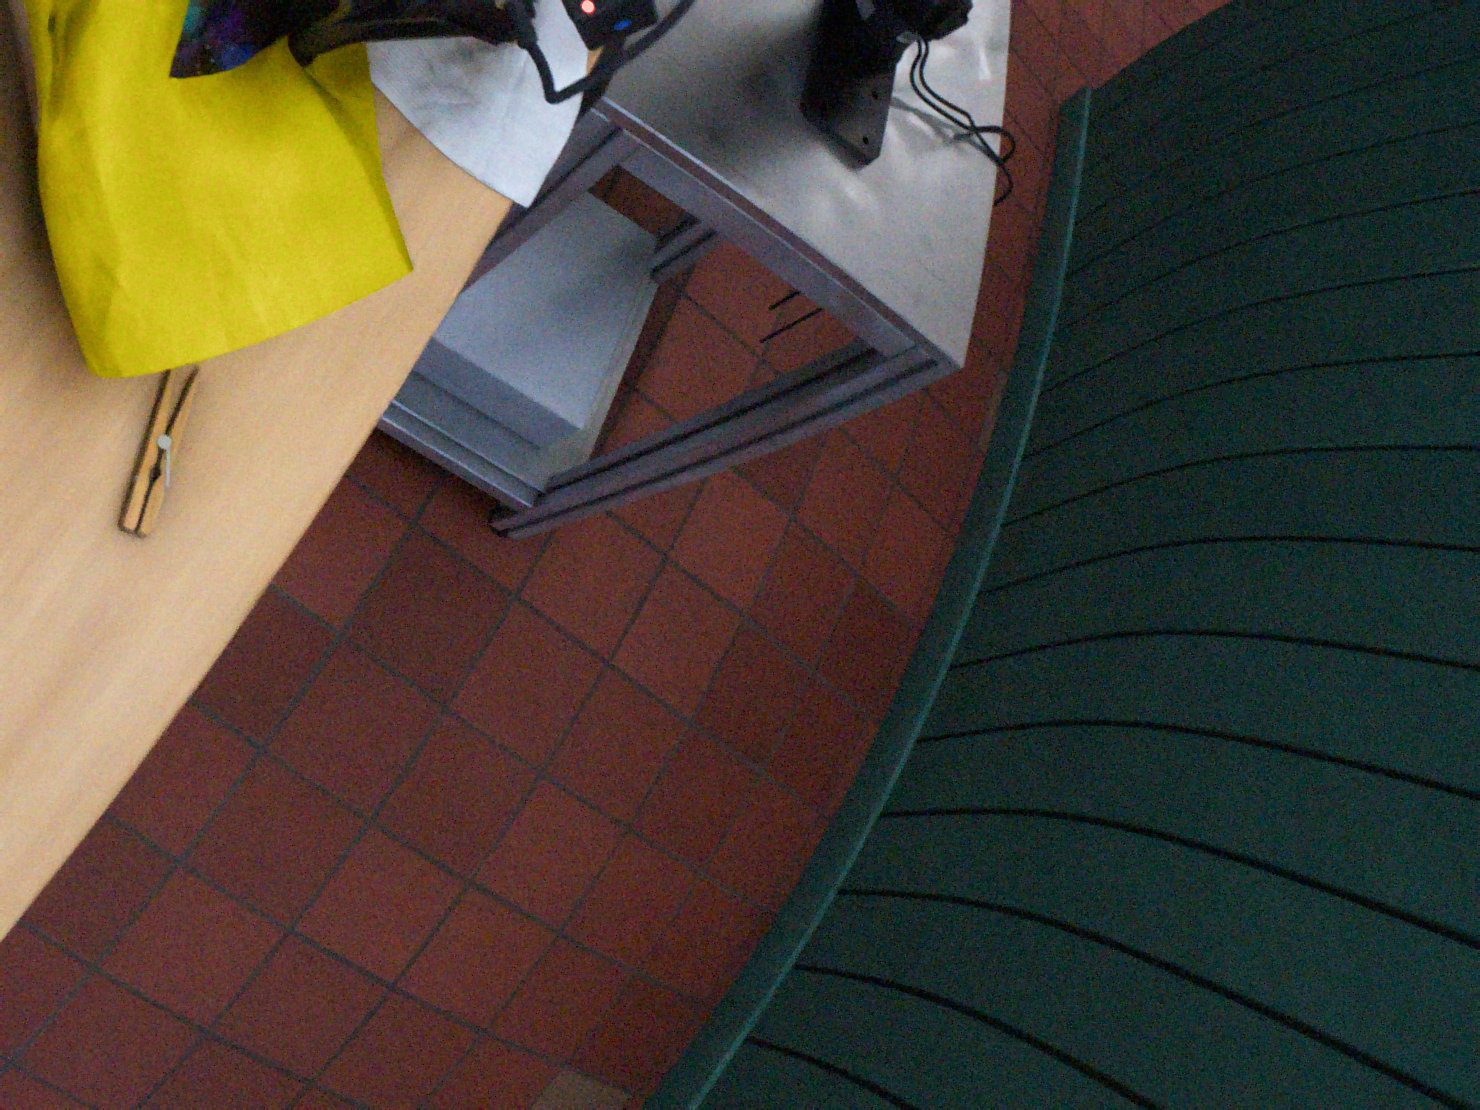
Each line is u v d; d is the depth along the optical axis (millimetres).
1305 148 1126
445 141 597
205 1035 1225
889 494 1528
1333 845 760
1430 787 752
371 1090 1205
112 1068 1198
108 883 1279
